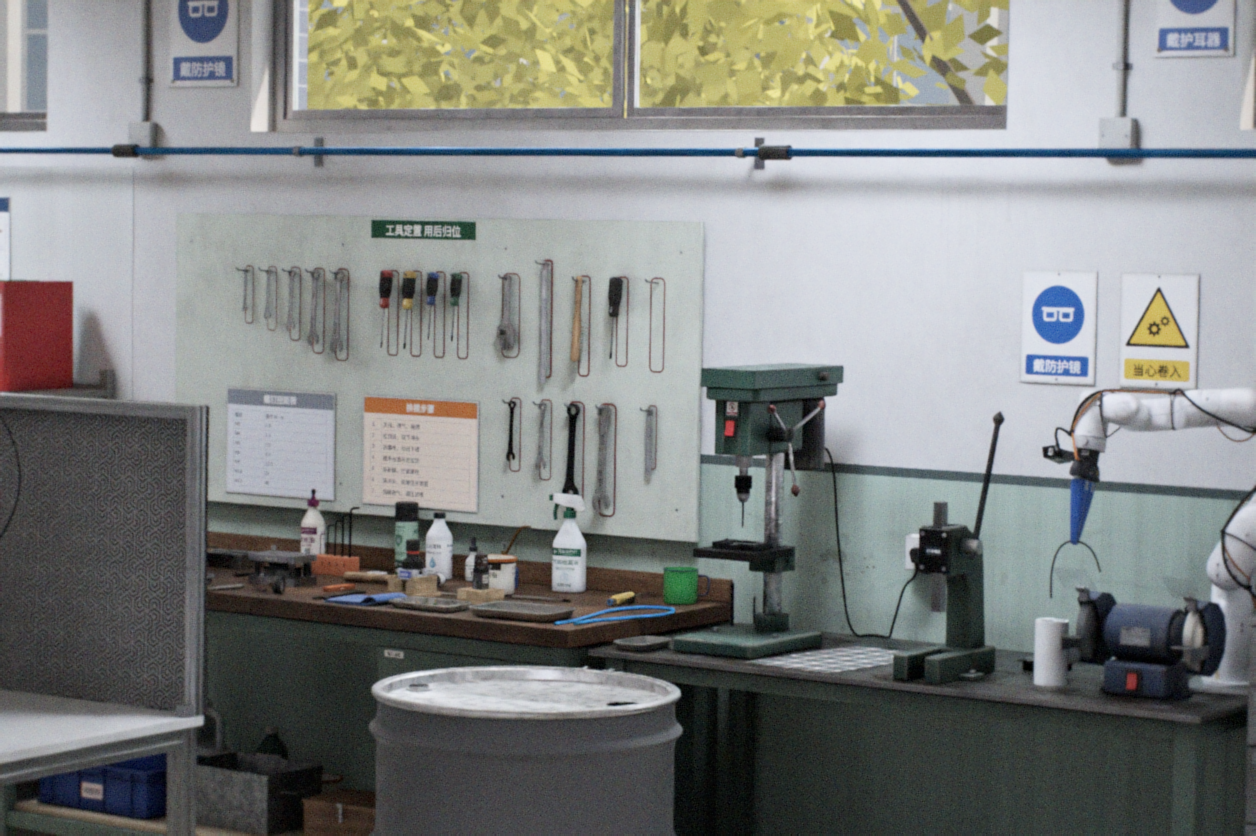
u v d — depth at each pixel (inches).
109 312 368.32
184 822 272.40
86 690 281.39
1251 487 288.92
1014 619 303.21
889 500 310.44
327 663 351.92
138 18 363.89
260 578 330.11
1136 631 274.17
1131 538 295.91
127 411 274.93
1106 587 297.58
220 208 358.04
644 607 314.54
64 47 370.69
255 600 319.77
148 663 277.05
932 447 307.49
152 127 362.19
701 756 320.57
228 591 323.79
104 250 368.36
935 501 283.77
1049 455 282.53
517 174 334.33
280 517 354.91
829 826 315.90
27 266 375.51
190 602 272.22
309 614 315.81
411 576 320.97
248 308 354.43
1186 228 291.47
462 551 340.56
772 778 319.47
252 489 355.03
